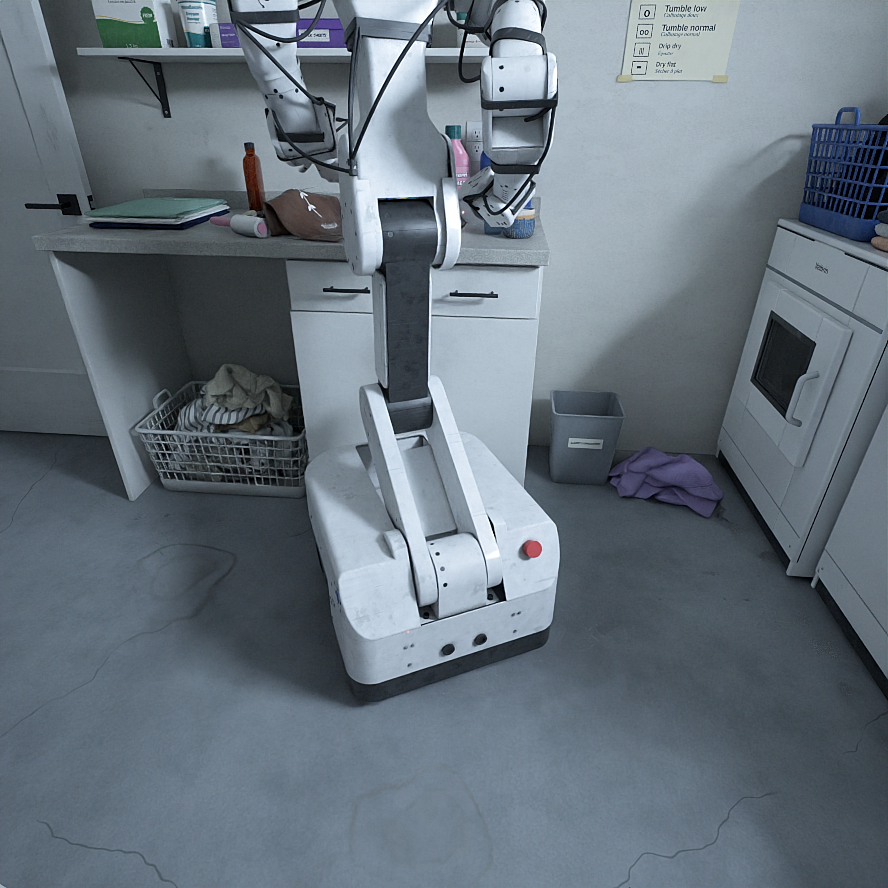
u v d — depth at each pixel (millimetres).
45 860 1042
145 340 2022
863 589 1400
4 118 1815
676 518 1946
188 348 2304
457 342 1602
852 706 1329
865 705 1331
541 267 1498
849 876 1030
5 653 1439
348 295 1566
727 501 2035
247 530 1871
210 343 2284
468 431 1739
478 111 1799
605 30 1667
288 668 1407
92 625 1520
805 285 1648
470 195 1236
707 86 1711
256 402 1989
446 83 1770
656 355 2135
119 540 1822
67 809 1118
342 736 1254
